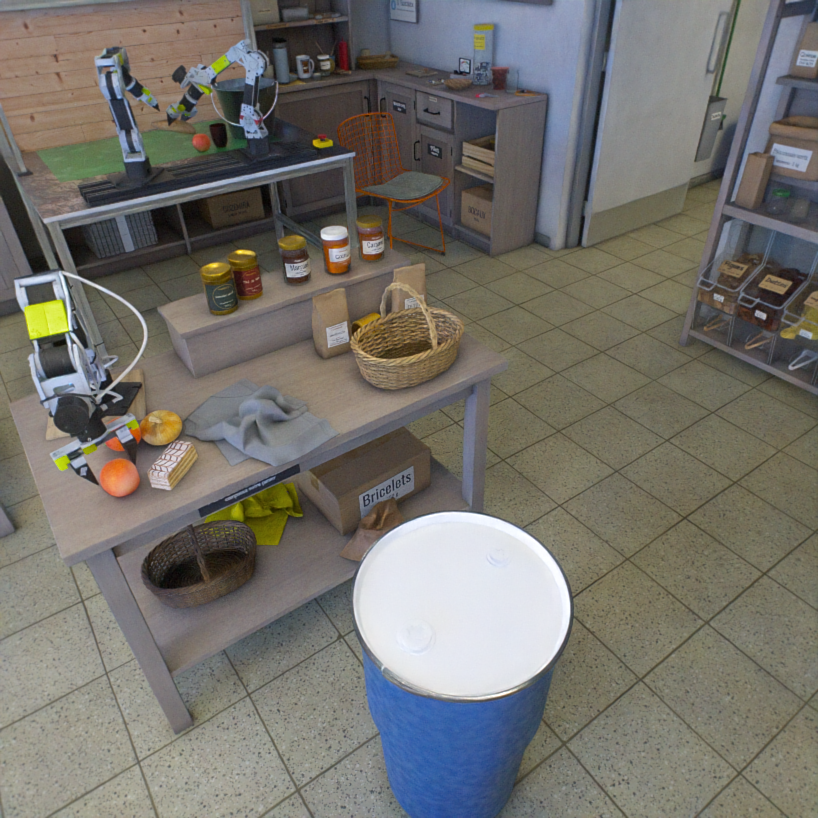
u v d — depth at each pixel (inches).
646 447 99.78
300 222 177.65
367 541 71.01
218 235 165.84
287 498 78.19
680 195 171.60
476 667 41.93
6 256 131.71
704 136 169.54
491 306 136.97
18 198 148.27
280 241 66.29
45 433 58.10
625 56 135.32
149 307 140.30
